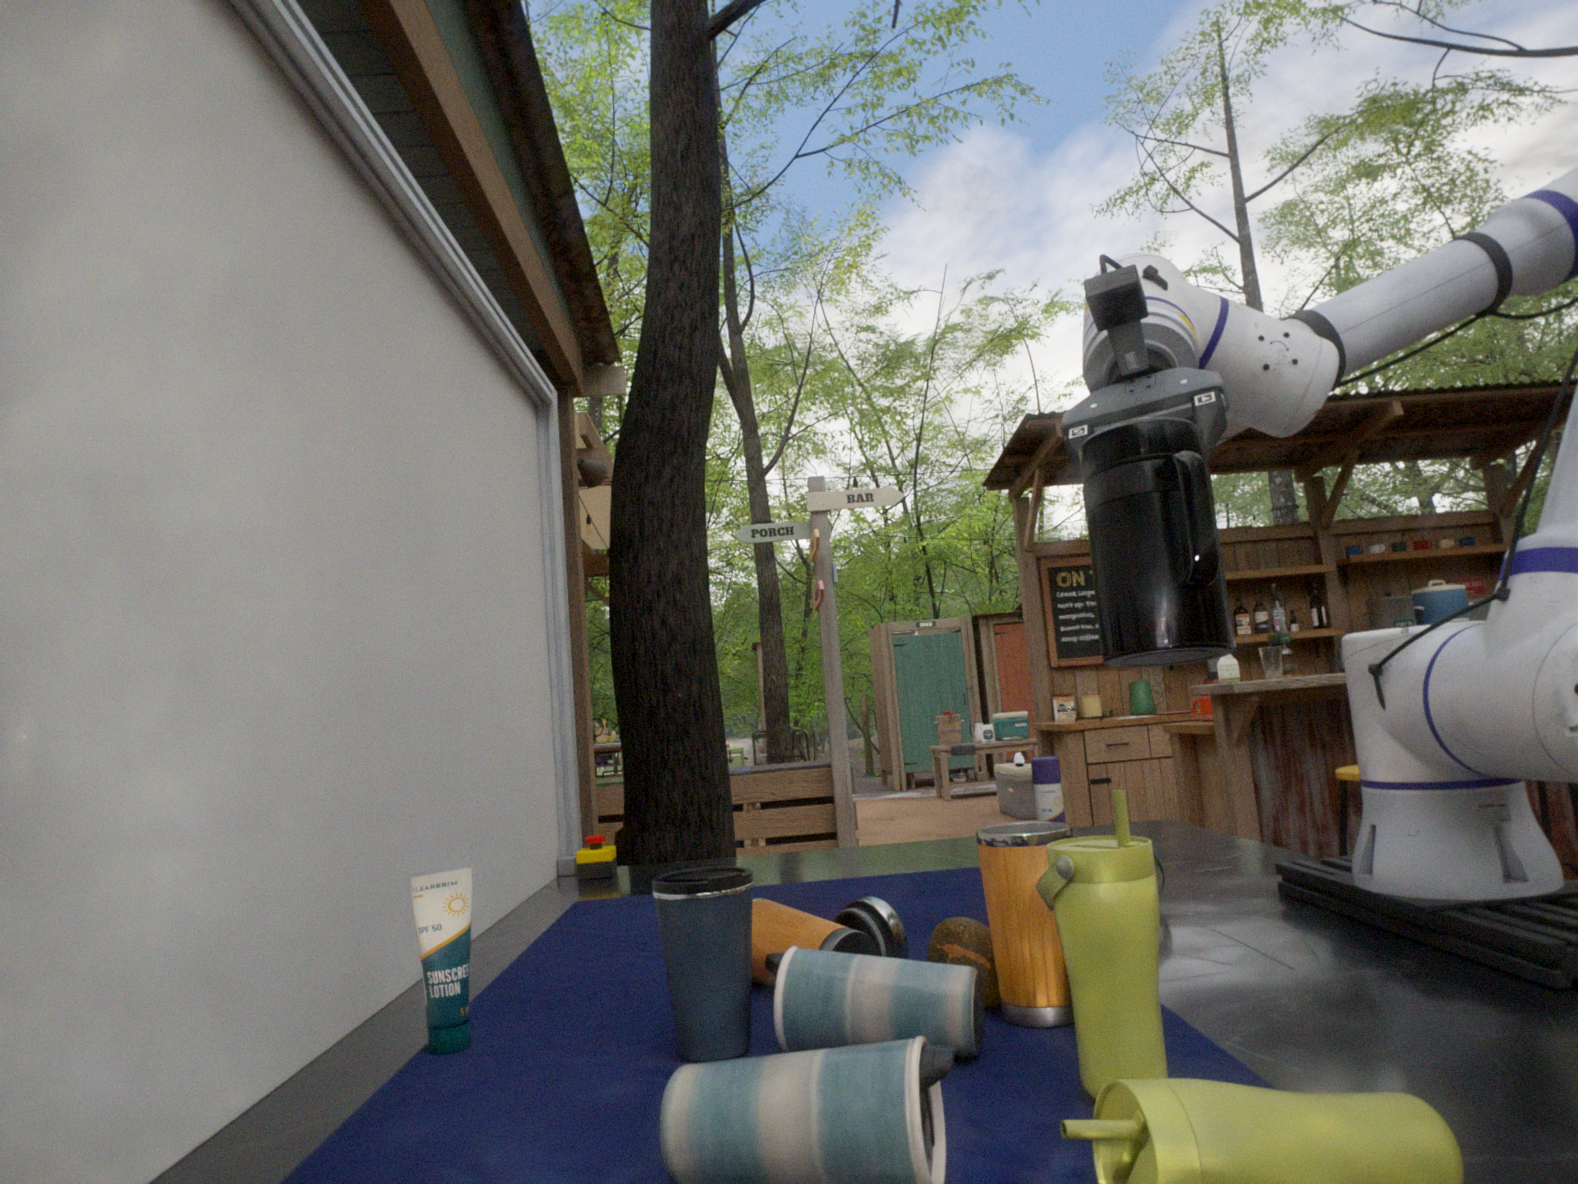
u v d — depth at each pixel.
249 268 0.962
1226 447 6.058
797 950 0.883
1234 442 6.018
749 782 5.147
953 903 1.468
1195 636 0.671
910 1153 0.571
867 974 0.842
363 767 1.141
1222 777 4.002
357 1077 0.905
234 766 0.867
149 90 0.813
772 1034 0.934
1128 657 0.700
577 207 3.271
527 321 3.614
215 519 0.868
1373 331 1.090
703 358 3.197
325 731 1.051
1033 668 6.155
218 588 0.864
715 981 0.868
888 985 0.830
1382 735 1.109
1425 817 1.070
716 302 3.367
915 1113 0.574
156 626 0.771
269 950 0.900
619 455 3.033
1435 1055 0.749
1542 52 8.623
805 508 21.300
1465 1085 0.691
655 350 3.157
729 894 0.876
